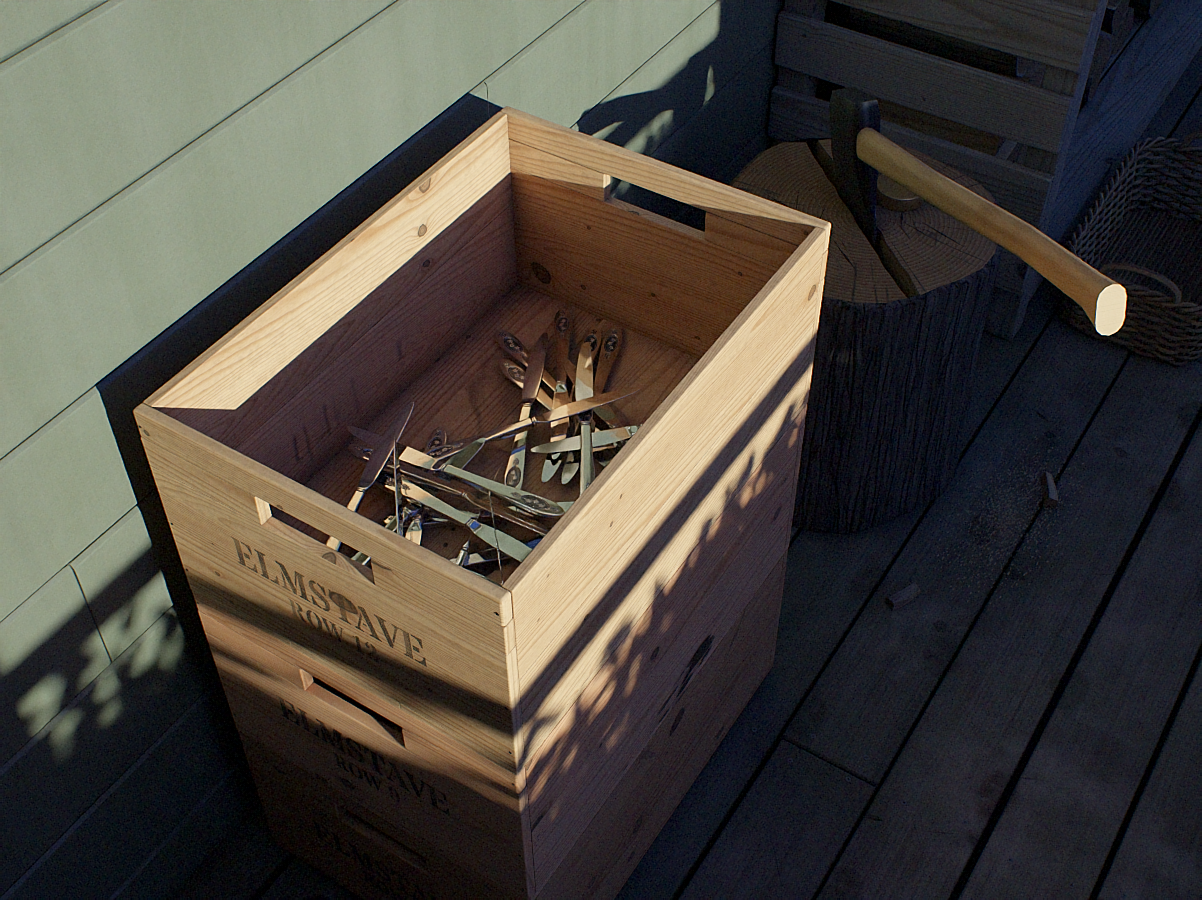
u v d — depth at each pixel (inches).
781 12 79.83
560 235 58.06
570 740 48.37
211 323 49.51
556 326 59.00
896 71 77.92
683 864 62.75
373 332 53.46
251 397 48.69
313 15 47.88
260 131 47.86
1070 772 65.75
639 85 69.54
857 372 67.94
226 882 62.33
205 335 49.48
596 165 54.56
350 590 43.77
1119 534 75.45
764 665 67.72
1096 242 88.78
